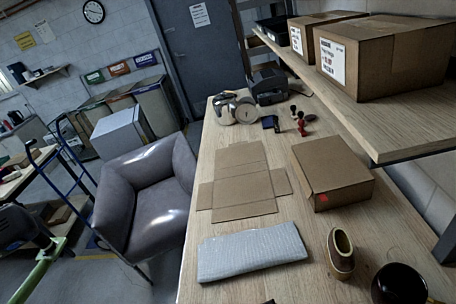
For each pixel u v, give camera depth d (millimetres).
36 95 3253
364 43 288
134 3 2577
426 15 412
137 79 3159
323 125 1024
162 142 1712
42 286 1696
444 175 460
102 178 1500
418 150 239
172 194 1532
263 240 633
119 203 1377
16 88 3173
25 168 1699
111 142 1867
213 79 3282
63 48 2859
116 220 1281
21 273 1865
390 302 350
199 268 598
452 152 427
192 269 616
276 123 1038
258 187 812
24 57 2903
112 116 2138
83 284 1636
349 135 915
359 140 286
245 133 1142
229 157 1006
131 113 2039
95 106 2897
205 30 2884
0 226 327
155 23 2720
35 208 2139
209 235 700
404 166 615
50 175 3435
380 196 639
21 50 2839
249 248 613
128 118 1948
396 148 241
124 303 1443
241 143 1072
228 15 2774
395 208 591
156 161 1662
